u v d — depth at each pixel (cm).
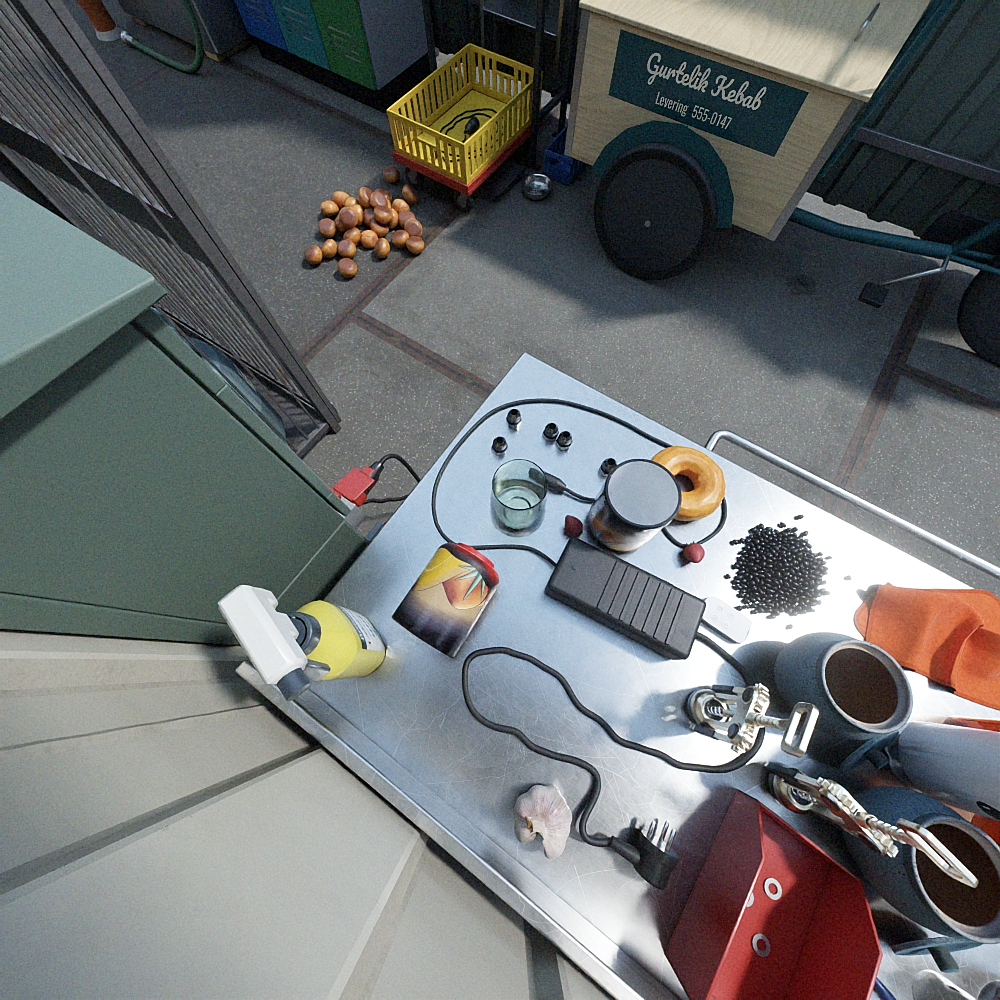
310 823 31.2
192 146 220.5
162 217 98.0
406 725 46.9
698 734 46.7
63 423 24.6
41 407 23.4
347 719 47.1
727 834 42.1
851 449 158.8
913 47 109.4
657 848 40.2
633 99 146.4
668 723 47.1
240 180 211.6
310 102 234.7
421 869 39.0
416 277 189.4
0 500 24.1
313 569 57.4
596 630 50.6
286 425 161.3
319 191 209.3
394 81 227.3
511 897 36.9
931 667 49.2
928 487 153.4
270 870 24.9
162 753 31.0
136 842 21.2
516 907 36.7
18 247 23.7
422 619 43.1
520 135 198.2
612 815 44.0
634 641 50.2
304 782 35.5
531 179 209.6
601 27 136.9
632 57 138.2
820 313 182.4
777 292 186.7
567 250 195.7
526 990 33.6
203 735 36.0
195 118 228.7
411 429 161.3
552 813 40.8
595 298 185.4
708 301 184.8
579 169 211.2
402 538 54.6
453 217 203.3
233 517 39.7
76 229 24.7
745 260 193.6
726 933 35.4
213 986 17.8
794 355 174.4
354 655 39.4
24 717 26.3
